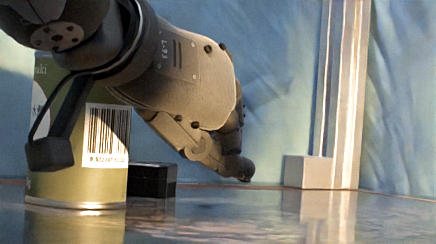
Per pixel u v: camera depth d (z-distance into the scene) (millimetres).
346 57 1066
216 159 680
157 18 639
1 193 744
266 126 1068
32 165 543
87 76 591
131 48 583
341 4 1065
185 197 831
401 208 863
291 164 1061
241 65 1049
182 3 1006
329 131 1072
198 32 1023
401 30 1057
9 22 525
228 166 688
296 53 1085
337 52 1067
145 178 801
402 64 1052
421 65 1023
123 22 619
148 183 800
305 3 1090
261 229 624
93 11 530
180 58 635
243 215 708
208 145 671
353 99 1078
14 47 896
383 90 1081
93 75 593
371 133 1095
